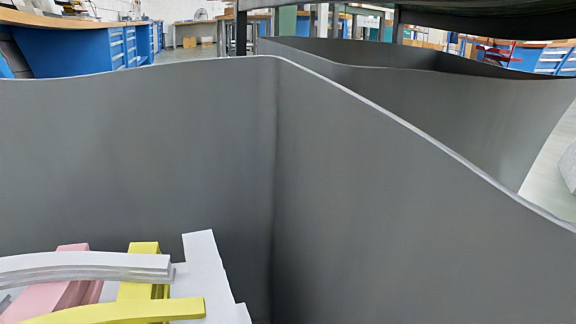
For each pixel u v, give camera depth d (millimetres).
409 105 391
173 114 384
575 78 513
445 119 430
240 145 438
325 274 297
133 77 343
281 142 407
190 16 7553
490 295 105
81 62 2108
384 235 191
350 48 846
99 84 328
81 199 383
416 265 157
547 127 575
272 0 545
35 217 368
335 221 265
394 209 179
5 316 257
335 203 262
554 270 83
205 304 292
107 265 285
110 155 374
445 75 388
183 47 7560
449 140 457
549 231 83
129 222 429
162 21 6889
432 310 141
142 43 4557
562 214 1200
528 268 90
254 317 636
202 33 7920
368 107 197
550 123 571
